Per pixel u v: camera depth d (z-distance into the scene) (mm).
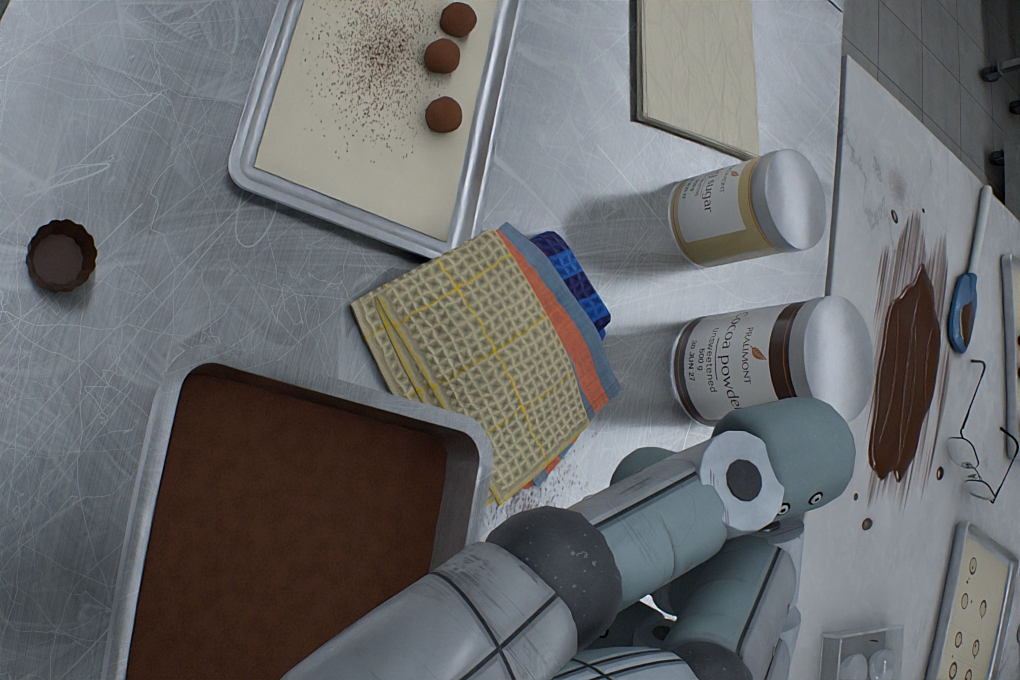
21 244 474
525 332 645
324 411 549
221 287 549
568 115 738
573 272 693
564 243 695
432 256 629
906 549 1006
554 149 725
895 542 991
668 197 802
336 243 600
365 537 560
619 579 155
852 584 930
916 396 1041
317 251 591
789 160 736
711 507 166
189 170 541
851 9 2783
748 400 729
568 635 144
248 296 559
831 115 985
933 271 1100
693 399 773
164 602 478
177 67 540
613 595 153
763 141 899
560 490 697
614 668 141
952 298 1128
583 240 735
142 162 523
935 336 1084
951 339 1100
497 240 646
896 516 995
